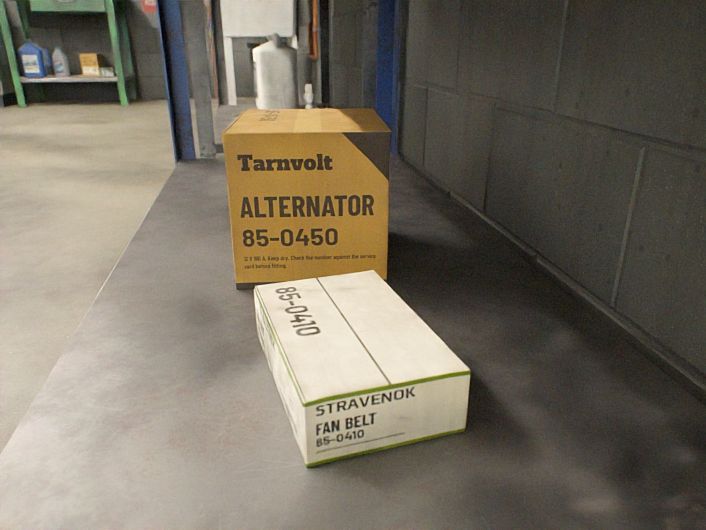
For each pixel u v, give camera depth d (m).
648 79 0.576
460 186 1.137
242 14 3.300
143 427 0.467
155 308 0.674
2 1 4.223
